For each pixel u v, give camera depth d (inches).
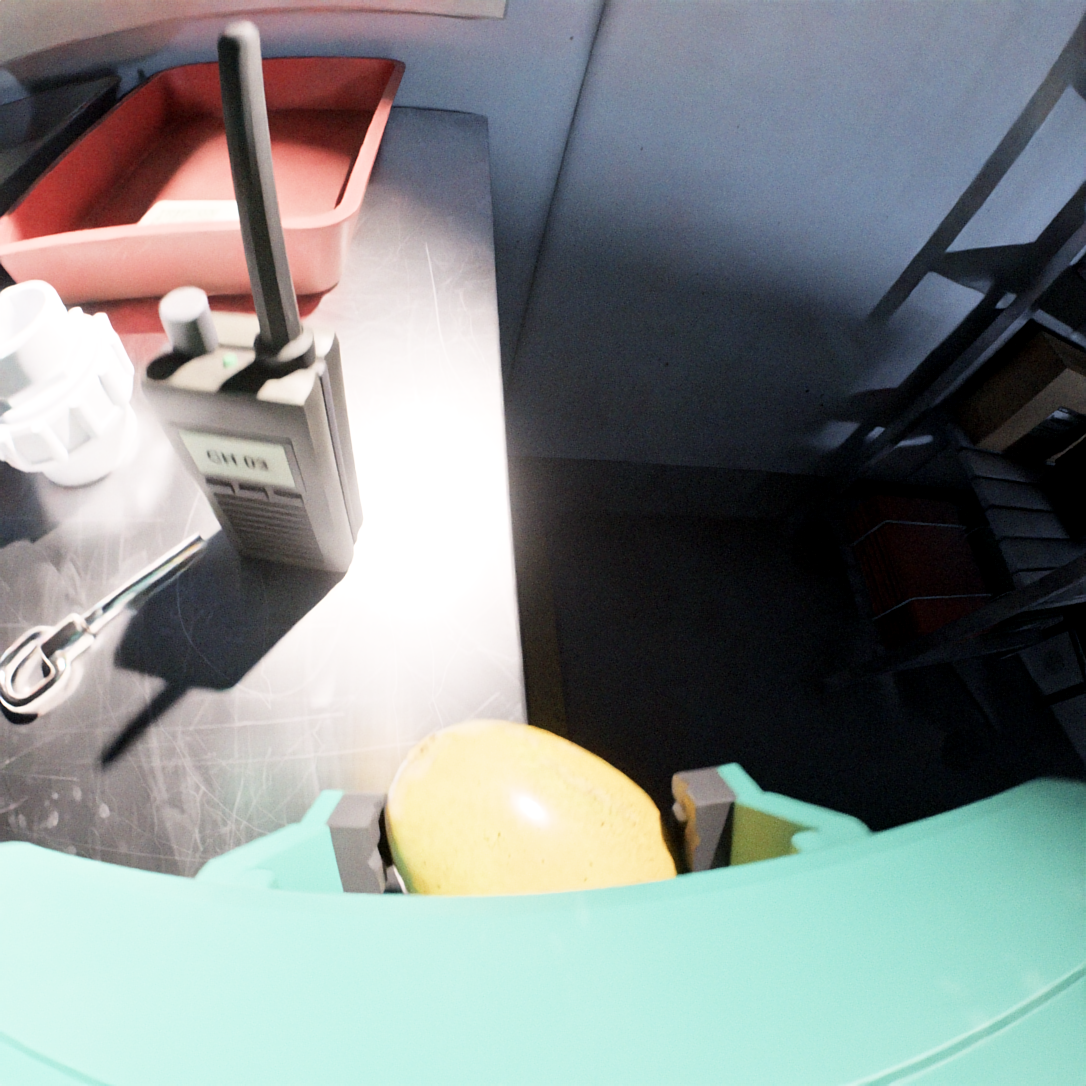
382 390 11.04
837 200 24.53
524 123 20.65
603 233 26.47
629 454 45.60
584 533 53.34
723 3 15.70
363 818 3.82
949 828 2.46
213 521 8.88
